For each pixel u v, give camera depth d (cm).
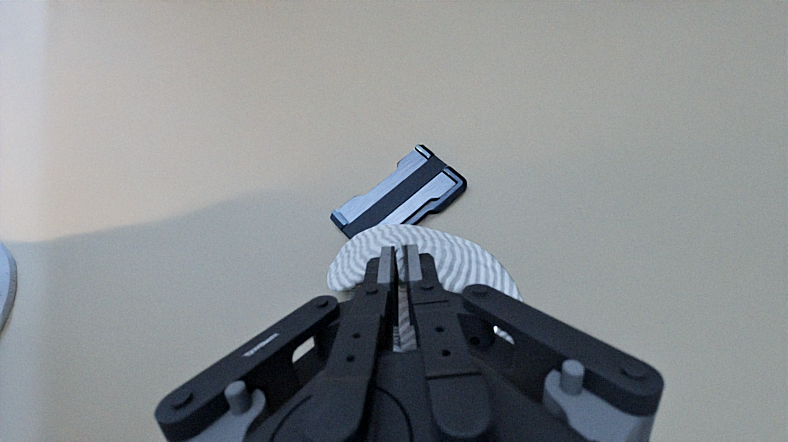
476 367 8.6
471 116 29.5
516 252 23.6
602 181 25.4
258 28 38.4
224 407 8.7
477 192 26.1
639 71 29.8
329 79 33.4
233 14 40.1
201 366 22.4
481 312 10.8
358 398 7.0
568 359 8.5
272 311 23.6
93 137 33.2
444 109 30.1
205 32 39.1
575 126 27.9
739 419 18.2
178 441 8.1
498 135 28.3
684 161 25.4
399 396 8.0
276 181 28.5
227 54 36.8
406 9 37.1
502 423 7.1
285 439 7.2
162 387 22.1
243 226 26.9
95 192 30.1
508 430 6.9
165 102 34.4
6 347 24.4
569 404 8.1
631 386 7.5
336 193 27.4
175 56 37.7
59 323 24.8
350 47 35.2
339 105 31.7
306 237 25.9
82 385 22.7
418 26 35.6
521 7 35.2
